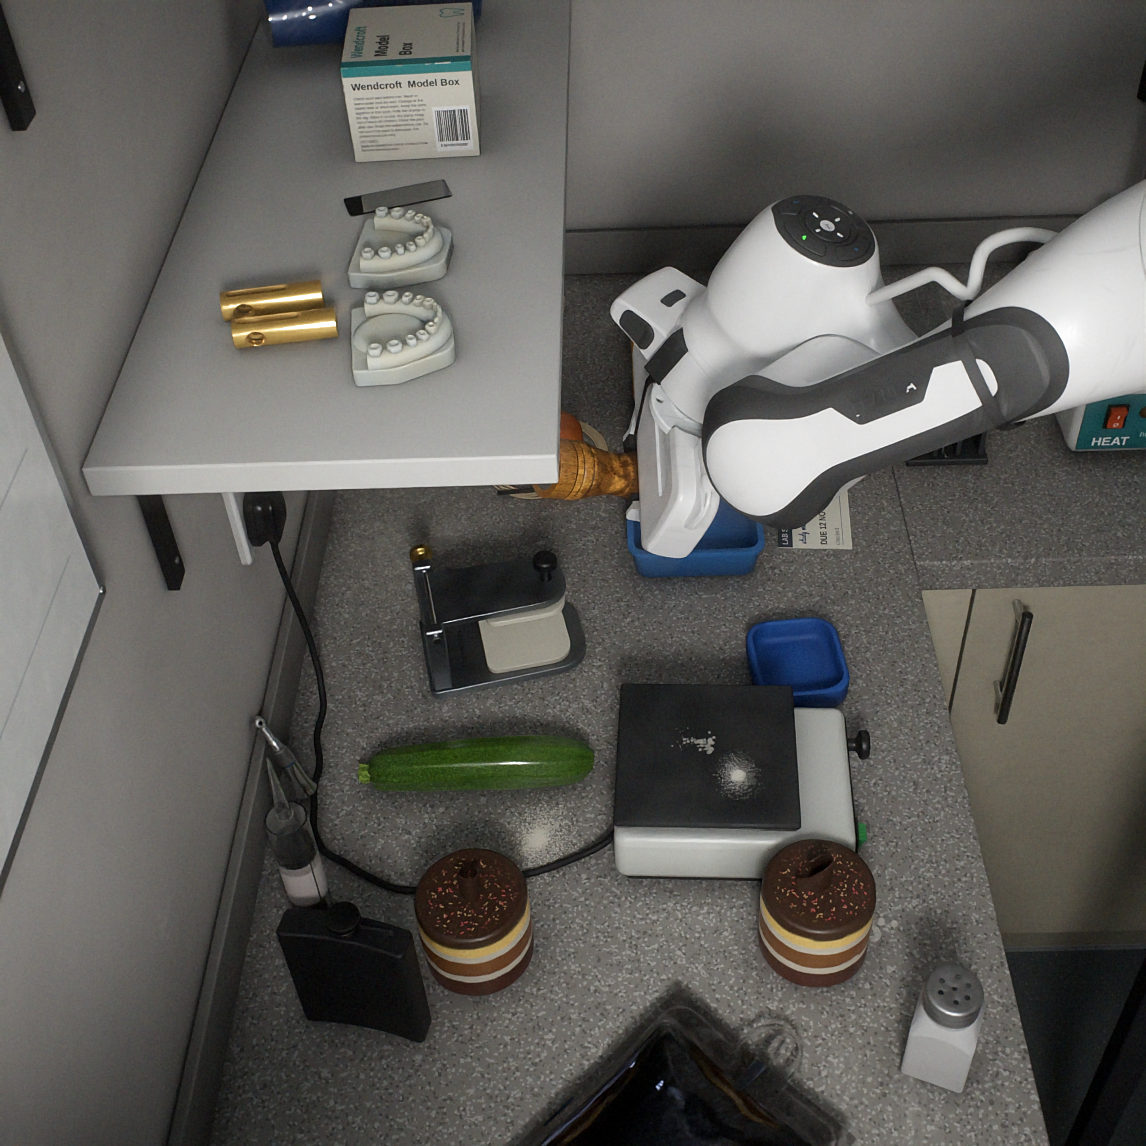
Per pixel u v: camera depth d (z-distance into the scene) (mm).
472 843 1194
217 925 1074
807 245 902
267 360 908
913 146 1708
